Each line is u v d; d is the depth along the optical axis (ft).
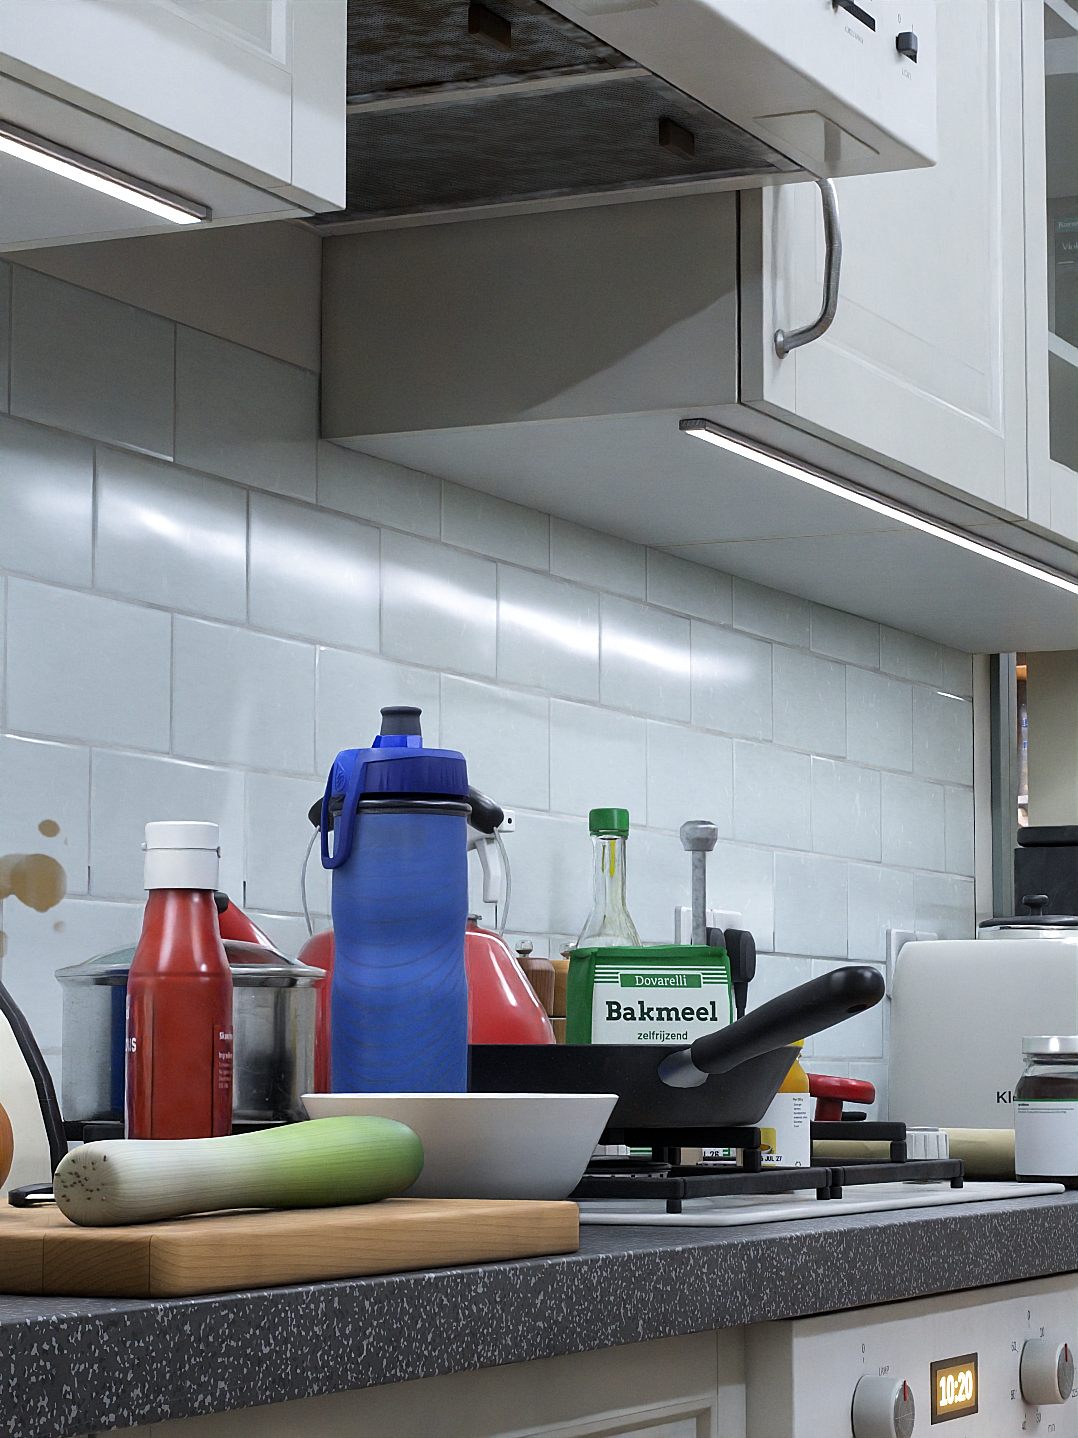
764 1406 5.798
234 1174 4.489
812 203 8.453
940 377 9.284
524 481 9.197
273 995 6.629
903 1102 9.955
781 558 10.570
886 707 12.146
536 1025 7.360
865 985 5.580
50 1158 5.589
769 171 8.002
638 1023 8.313
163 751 7.886
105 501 7.713
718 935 10.464
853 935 11.765
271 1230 4.225
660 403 8.205
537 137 7.738
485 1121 5.264
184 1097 5.631
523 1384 5.057
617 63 7.146
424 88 7.329
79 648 7.595
